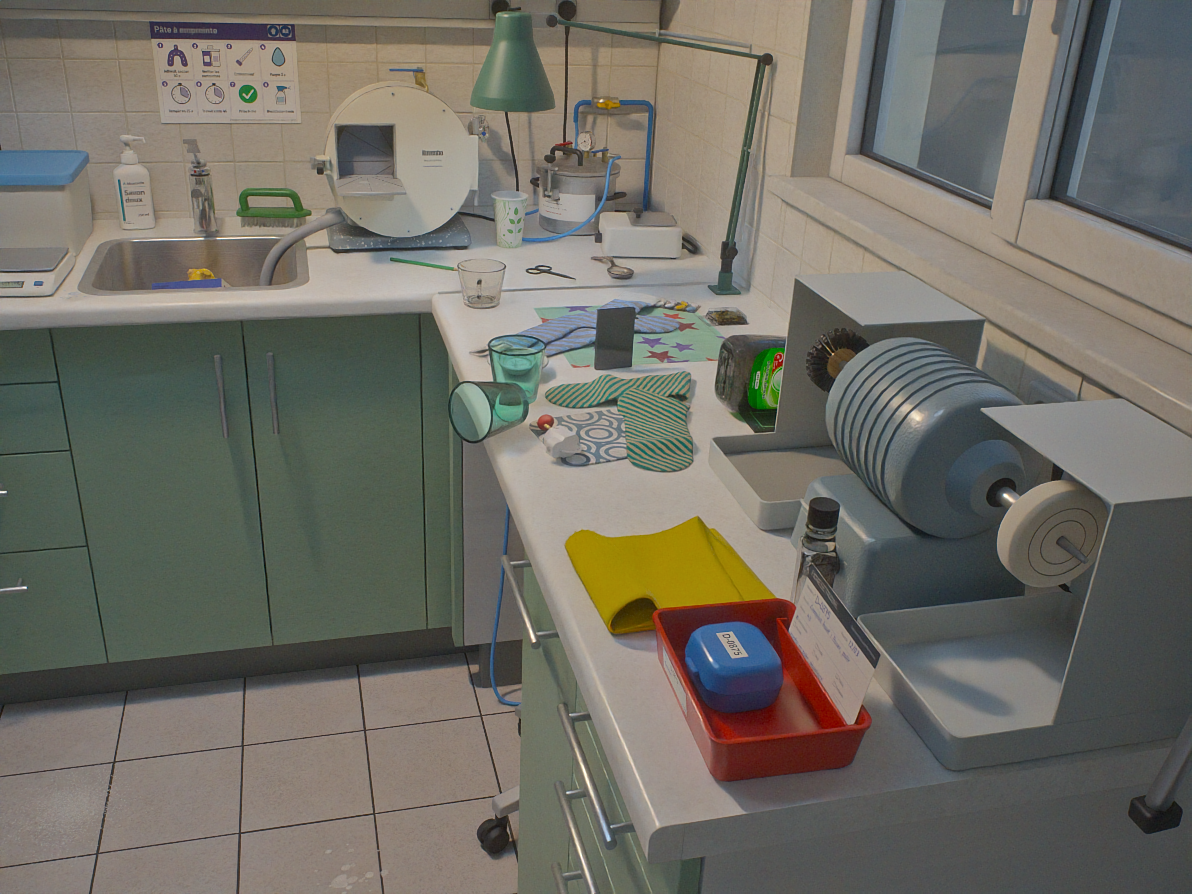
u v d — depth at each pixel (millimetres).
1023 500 976
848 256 1799
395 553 2367
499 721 2381
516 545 2337
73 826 2064
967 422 1069
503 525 2309
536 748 1532
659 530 1328
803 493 1393
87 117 2398
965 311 1301
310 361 2140
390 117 2214
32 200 2153
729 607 1097
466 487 2249
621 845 1108
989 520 1126
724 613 1098
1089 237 1326
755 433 1495
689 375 1749
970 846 1000
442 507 2347
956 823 981
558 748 1383
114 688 2409
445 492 2333
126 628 2288
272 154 2522
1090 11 1349
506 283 2188
